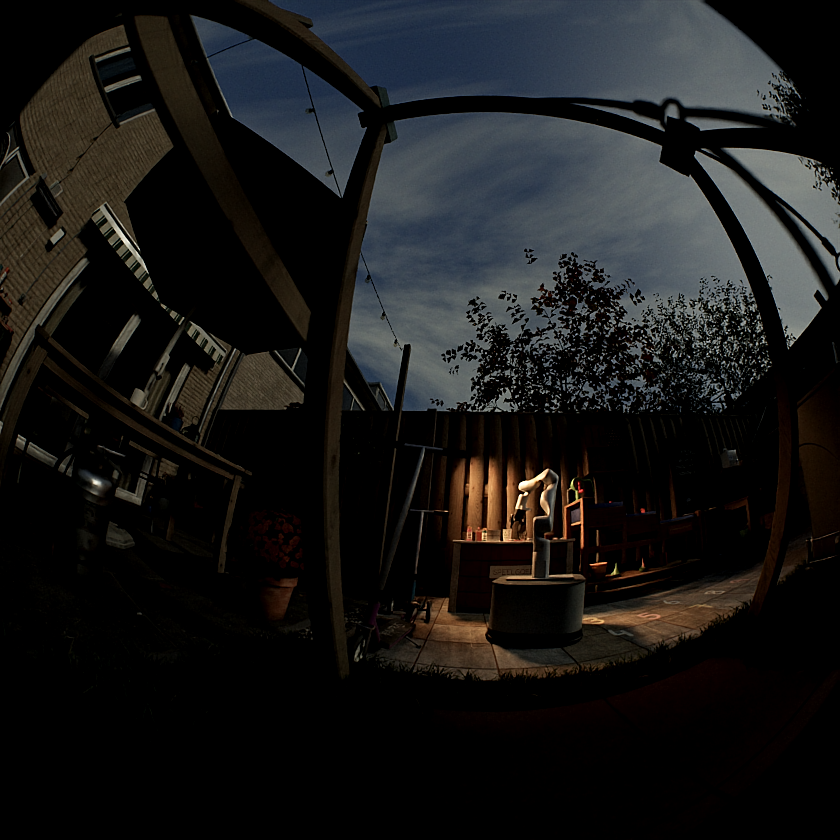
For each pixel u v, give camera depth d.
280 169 1.041
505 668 0.639
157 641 0.310
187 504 2.558
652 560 1.726
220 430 3.344
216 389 3.505
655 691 0.251
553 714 0.322
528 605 0.924
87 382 0.539
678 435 2.230
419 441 2.770
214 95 1.333
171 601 0.570
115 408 0.698
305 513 0.539
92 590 0.268
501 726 0.314
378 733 0.274
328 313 0.582
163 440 0.984
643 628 0.694
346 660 0.529
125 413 0.755
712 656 0.239
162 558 0.953
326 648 0.494
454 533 2.290
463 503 2.437
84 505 0.335
